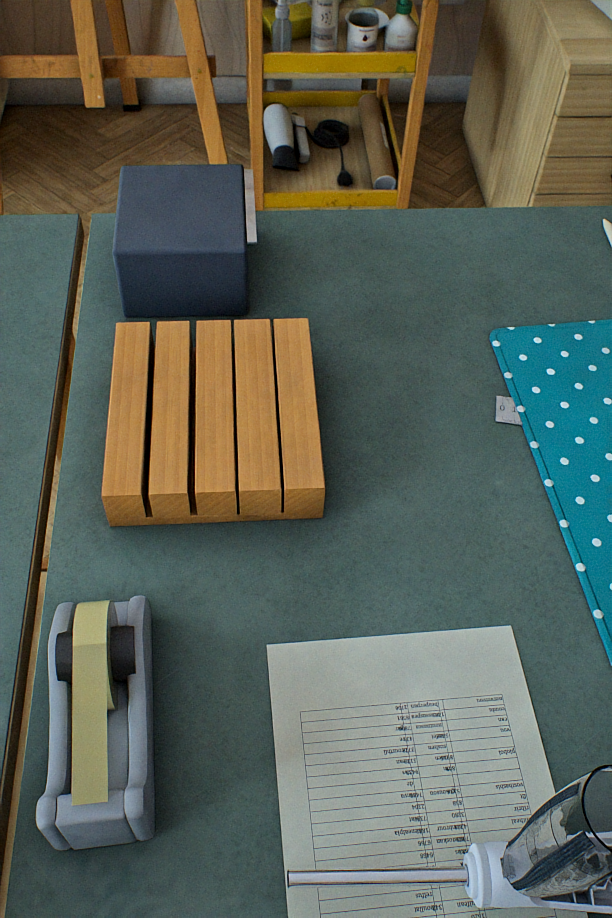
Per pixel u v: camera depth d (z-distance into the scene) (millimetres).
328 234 846
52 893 491
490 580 622
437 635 594
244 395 666
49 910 486
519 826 521
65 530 635
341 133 2076
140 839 502
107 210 2052
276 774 535
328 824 518
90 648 504
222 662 578
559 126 1644
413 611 605
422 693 569
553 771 542
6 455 673
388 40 1691
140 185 761
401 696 567
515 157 1873
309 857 506
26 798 521
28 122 2256
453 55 2295
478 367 747
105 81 2273
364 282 807
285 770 536
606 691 575
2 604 597
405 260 827
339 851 509
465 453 690
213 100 1730
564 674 581
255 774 535
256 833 514
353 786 532
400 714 560
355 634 593
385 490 666
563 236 857
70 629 542
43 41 2190
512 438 701
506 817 524
